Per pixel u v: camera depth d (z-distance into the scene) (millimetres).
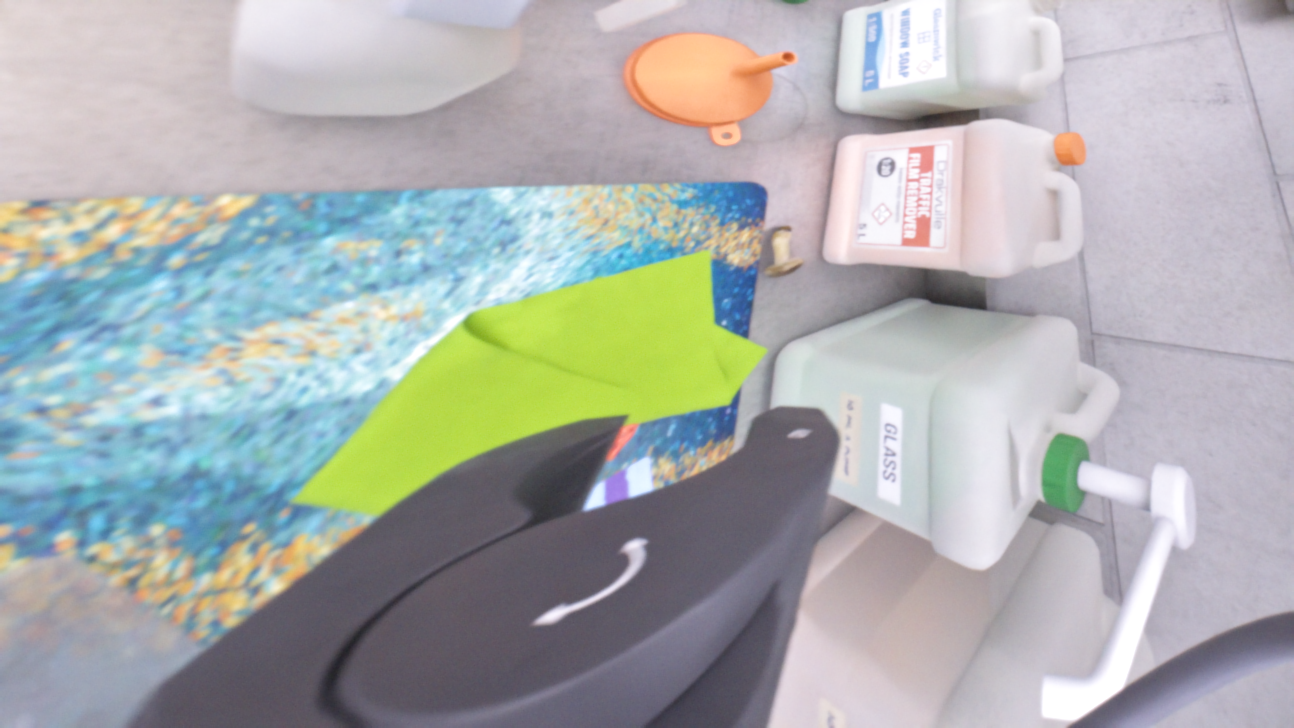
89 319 172
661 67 347
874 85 489
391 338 228
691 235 356
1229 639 68
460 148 264
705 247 363
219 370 190
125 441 172
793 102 468
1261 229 428
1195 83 499
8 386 159
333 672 54
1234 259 432
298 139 219
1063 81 585
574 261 293
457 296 249
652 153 347
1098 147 534
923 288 573
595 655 54
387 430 211
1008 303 535
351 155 231
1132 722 69
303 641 54
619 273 307
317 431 206
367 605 59
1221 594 369
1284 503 365
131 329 177
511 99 287
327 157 225
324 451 206
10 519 155
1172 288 452
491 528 74
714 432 339
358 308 222
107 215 178
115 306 176
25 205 167
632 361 304
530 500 95
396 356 228
